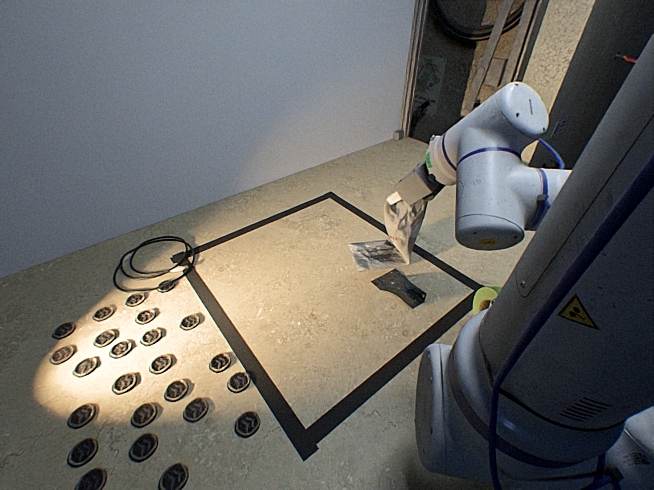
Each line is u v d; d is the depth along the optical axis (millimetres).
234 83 1038
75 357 719
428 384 423
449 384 366
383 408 635
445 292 864
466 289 872
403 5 1297
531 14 1226
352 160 1466
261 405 639
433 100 2225
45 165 843
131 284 886
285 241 1027
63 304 833
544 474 337
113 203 989
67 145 851
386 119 1560
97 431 603
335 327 779
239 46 993
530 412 276
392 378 681
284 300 843
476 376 321
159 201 1074
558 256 201
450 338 756
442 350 428
